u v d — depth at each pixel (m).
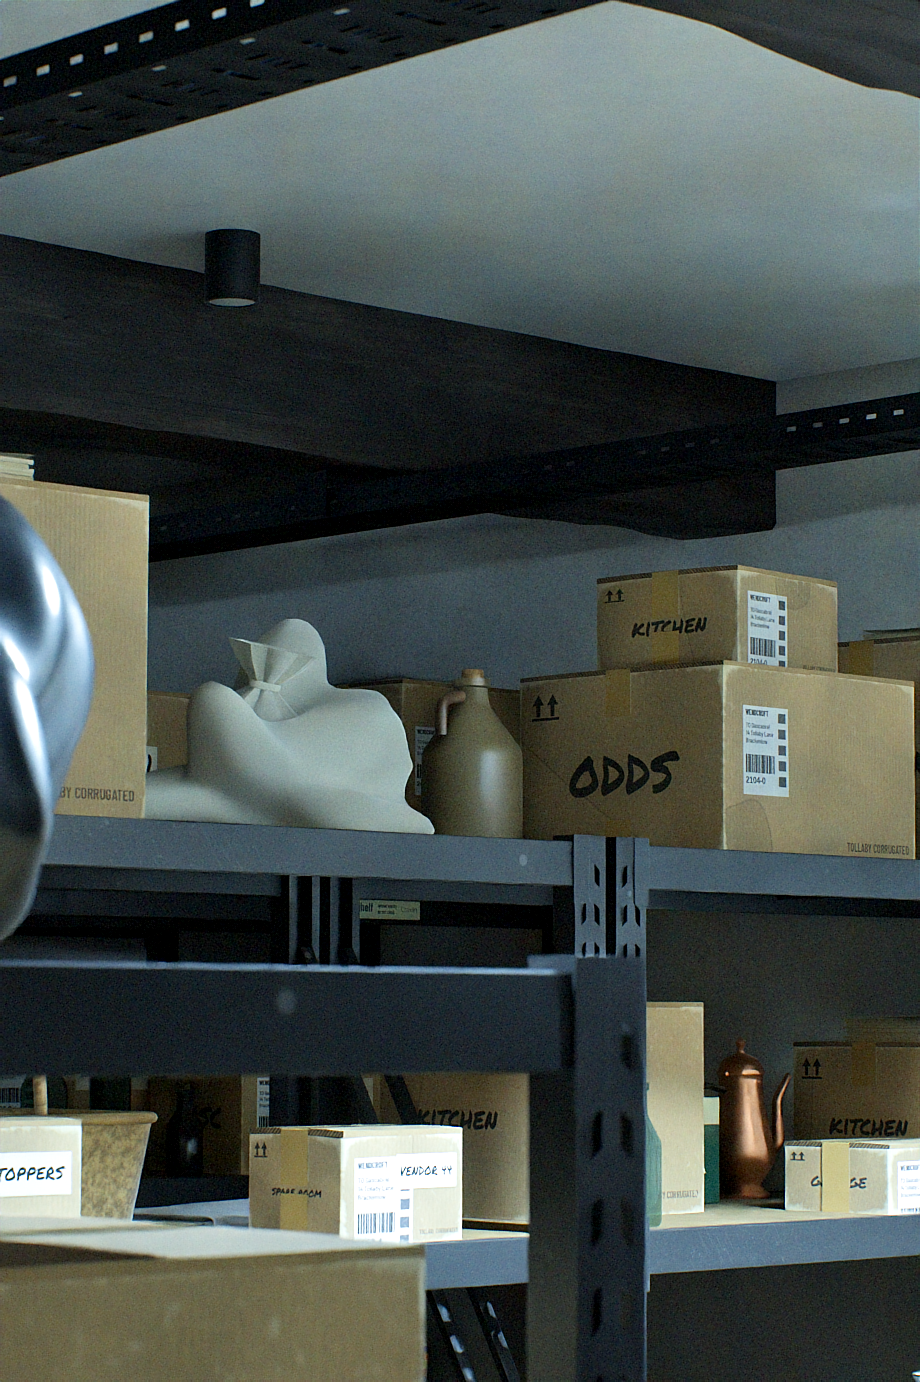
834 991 6.265
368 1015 1.873
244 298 5.225
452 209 5.099
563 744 5.128
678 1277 6.491
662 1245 4.543
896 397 4.921
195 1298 1.830
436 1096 4.873
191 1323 1.827
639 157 4.786
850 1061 5.486
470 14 2.881
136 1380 1.798
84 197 5.029
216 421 5.543
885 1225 4.854
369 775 4.499
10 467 4.216
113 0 4.051
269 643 4.651
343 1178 4.215
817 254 5.389
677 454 5.223
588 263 5.461
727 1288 6.401
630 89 4.435
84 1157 4.253
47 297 5.317
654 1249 4.532
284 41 2.965
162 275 5.479
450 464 5.888
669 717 4.986
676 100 4.487
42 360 5.304
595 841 4.505
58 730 1.966
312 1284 1.888
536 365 6.039
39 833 1.813
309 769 4.422
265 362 5.617
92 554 4.134
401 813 4.469
